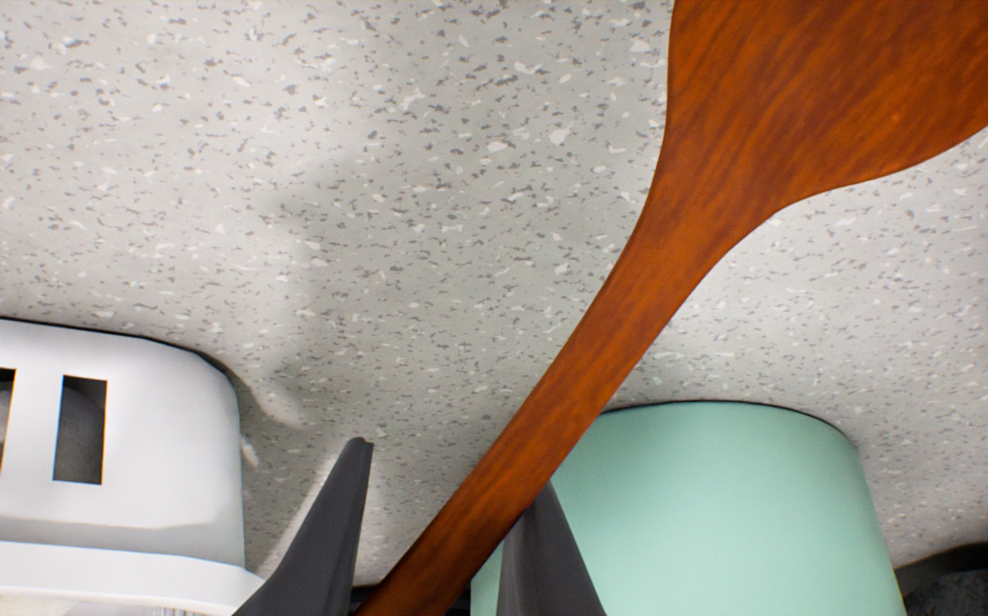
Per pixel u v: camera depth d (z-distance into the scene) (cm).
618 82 25.3
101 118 25.5
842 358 35.7
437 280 31.2
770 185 13.4
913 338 34.9
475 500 13.8
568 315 33.0
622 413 37.4
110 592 27.6
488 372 35.4
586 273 31.3
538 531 13.5
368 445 14.5
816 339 34.7
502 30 23.9
